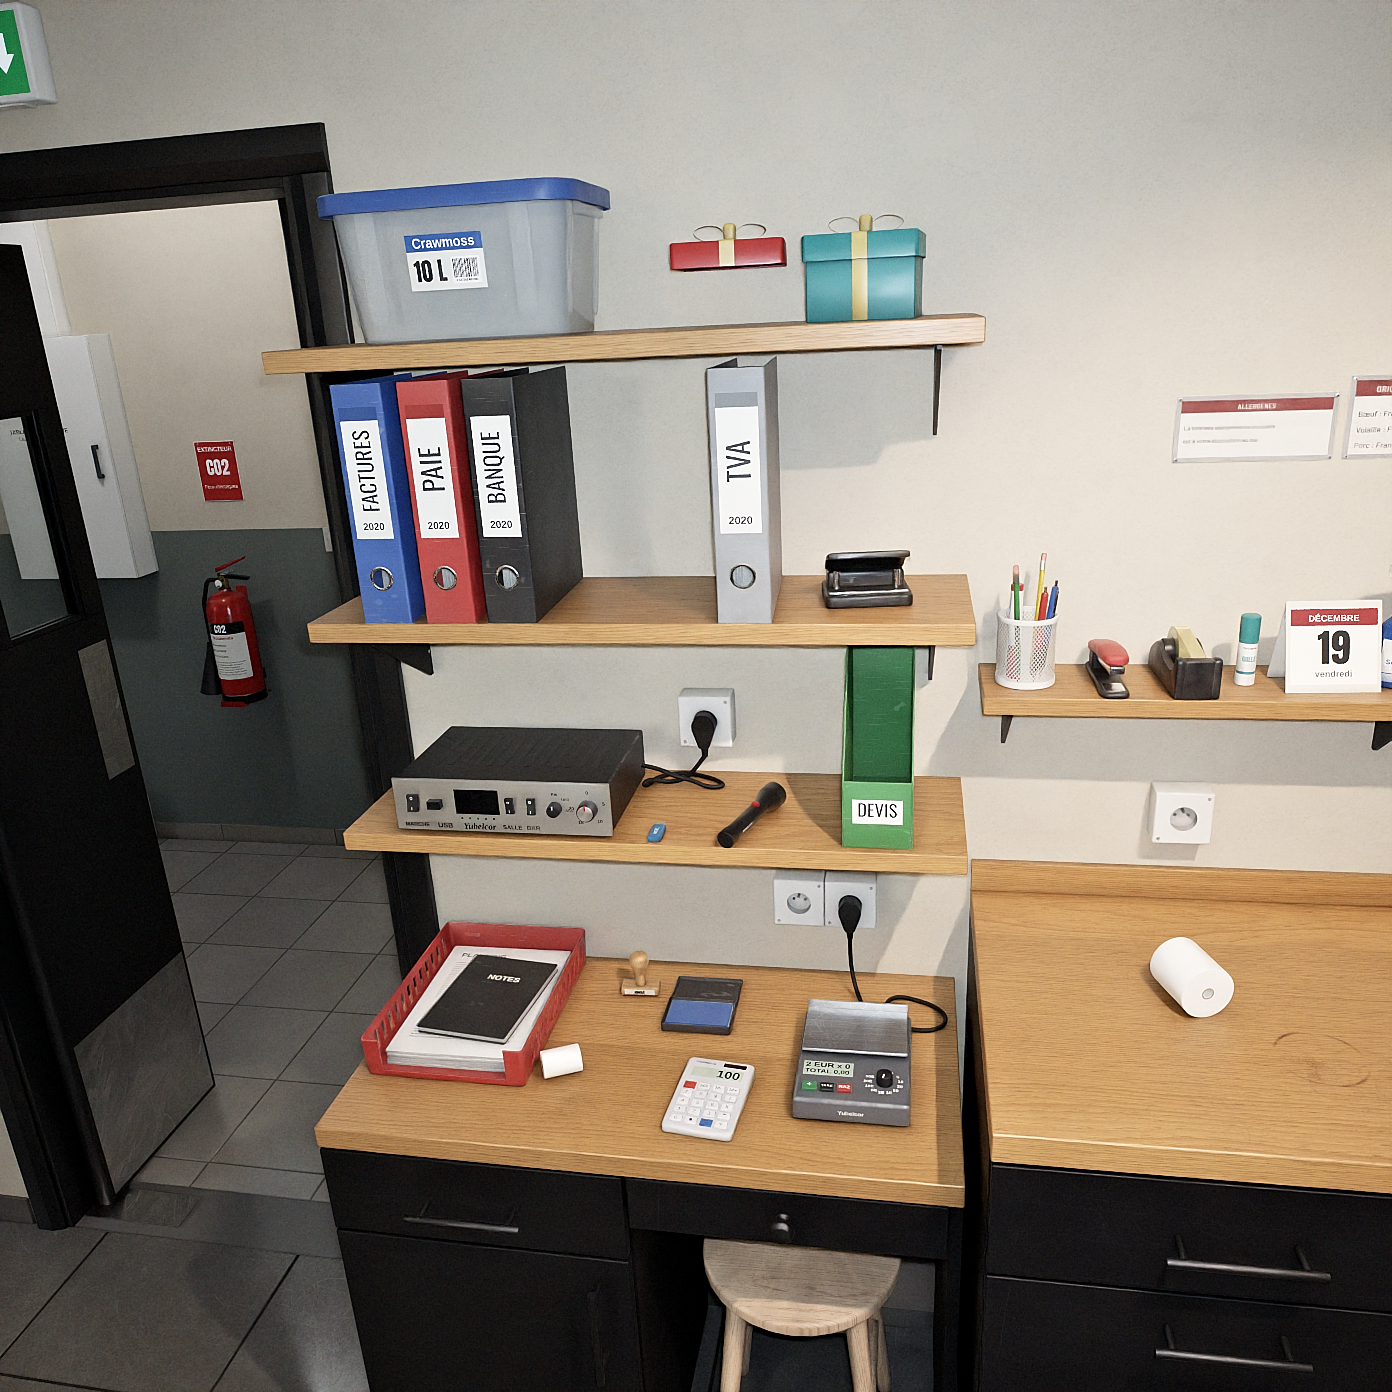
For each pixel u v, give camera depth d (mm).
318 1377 2095
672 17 1464
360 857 4138
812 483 1636
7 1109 2365
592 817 1566
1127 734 1678
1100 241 1463
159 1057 2681
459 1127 1579
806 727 1766
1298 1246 1248
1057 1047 1412
